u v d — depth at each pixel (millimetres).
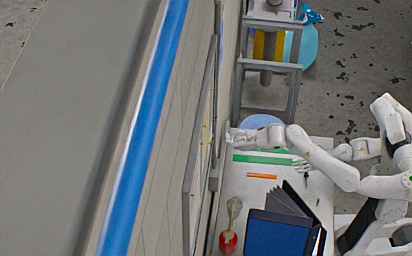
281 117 4415
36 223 546
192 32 1374
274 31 3997
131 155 541
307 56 4644
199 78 1655
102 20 751
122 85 672
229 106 3799
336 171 2427
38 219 549
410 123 2717
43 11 764
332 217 2799
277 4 3824
